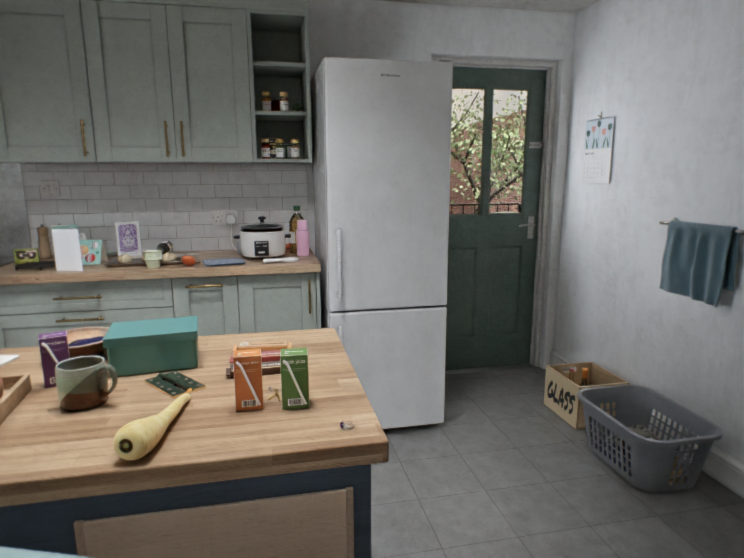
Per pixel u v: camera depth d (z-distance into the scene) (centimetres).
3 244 279.8
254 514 82.1
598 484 228.6
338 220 244.3
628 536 195.8
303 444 84.0
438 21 304.0
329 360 122.0
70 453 81.6
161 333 113.6
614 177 291.7
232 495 81.4
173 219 294.8
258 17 260.5
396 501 217.4
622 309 290.0
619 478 233.0
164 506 79.5
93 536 77.5
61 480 75.6
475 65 320.7
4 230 278.6
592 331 317.7
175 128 256.3
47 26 238.0
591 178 310.5
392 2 296.8
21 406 98.4
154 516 78.9
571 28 320.8
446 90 242.7
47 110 244.4
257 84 287.9
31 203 278.7
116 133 252.2
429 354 267.1
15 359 123.5
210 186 295.4
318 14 290.1
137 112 252.3
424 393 270.8
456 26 306.6
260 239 263.6
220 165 294.3
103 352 125.8
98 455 81.0
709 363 234.3
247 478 81.4
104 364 98.8
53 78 242.4
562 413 289.5
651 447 214.4
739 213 216.2
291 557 84.9
